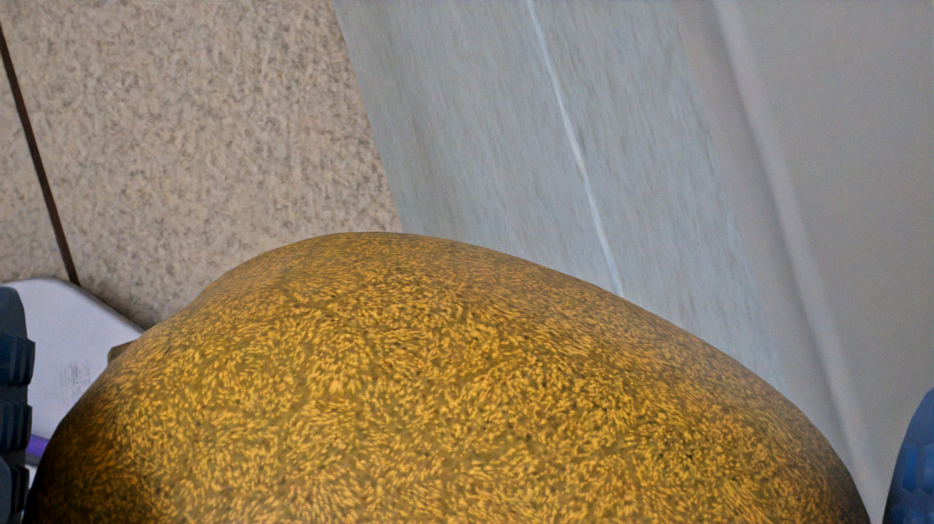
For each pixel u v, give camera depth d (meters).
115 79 1.184
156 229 1.186
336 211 1.194
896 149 0.300
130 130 1.185
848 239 0.300
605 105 0.442
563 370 0.133
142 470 0.129
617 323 0.140
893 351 0.300
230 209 1.189
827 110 0.300
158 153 1.186
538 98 0.526
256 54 1.190
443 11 0.657
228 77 1.189
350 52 1.072
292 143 1.192
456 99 0.693
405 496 0.125
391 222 1.196
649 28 0.378
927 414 0.143
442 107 0.740
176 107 1.187
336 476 0.126
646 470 0.129
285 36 1.191
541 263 0.613
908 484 0.145
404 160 0.955
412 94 0.829
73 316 1.136
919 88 0.301
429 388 0.129
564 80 0.481
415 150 0.888
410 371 0.130
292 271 0.141
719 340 0.401
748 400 0.139
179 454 0.129
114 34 1.184
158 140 1.186
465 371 0.130
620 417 0.131
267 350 0.132
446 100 0.722
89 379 1.136
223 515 0.126
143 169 1.185
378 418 0.128
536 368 0.132
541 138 0.541
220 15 1.188
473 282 0.139
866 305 0.300
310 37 1.192
